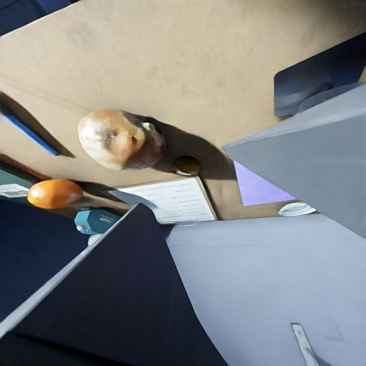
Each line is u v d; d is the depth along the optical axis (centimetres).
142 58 11.6
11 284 52.1
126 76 12.7
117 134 13.7
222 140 19.2
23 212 88.5
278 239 43.7
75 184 26.6
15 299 47.5
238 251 43.6
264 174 6.0
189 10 9.5
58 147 20.1
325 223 44.2
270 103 14.9
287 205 38.8
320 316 30.2
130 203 36.4
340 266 35.7
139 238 6.7
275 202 37.6
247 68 12.2
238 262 41.3
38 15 51.8
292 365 26.4
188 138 18.8
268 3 9.2
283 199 34.1
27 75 12.6
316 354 26.8
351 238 39.7
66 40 10.7
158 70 12.3
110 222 39.7
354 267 34.9
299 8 9.4
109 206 39.4
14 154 21.3
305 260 38.2
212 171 25.3
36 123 16.8
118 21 9.9
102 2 9.2
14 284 51.9
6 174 23.4
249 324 31.6
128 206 39.5
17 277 53.8
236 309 33.9
